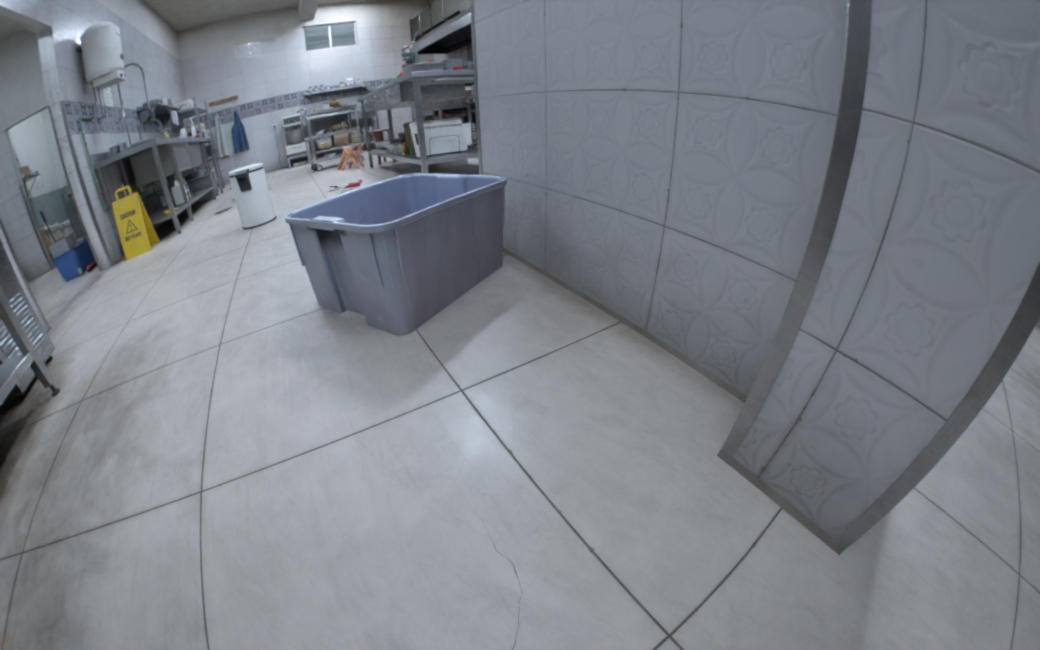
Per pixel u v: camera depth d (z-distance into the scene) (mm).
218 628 335
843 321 354
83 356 919
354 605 405
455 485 586
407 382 809
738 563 425
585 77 779
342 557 467
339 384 806
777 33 382
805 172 456
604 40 680
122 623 282
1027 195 115
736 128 532
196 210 3475
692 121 602
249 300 1204
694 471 578
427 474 605
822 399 404
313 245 949
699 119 587
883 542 376
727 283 673
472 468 615
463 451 647
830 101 368
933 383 255
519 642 372
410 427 697
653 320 894
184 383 801
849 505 379
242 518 501
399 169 3657
